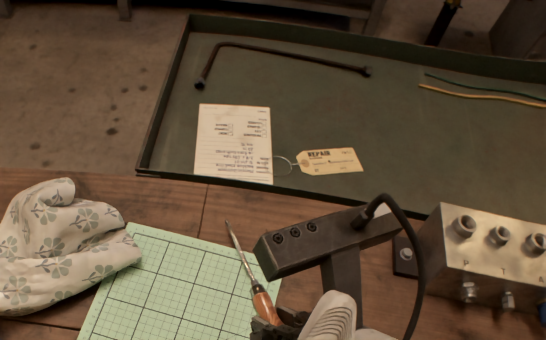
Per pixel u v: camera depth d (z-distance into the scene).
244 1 1.934
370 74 0.807
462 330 0.509
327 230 0.303
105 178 0.596
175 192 0.584
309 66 0.826
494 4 2.176
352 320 0.306
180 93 0.794
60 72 1.975
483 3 2.182
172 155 0.735
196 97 0.789
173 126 0.761
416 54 0.815
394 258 0.536
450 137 0.756
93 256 0.494
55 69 1.986
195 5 2.171
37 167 1.746
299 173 0.718
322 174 0.716
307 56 0.822
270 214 0.570
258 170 0.719
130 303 0.524
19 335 0.515
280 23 0.818
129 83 1.924
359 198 0.700
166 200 0.580
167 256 0.545
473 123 0.772
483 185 0.714
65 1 2.220
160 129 0.759
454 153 0.741
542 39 1.691
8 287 0.479
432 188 0.710
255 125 0.758
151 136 0.715
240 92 0.794
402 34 2.080
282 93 0.793
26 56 2.038
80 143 1.787
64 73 1.970
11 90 1.940
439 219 0.487
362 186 0.709
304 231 0.300
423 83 0.813
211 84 0.803
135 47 2.031
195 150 0.738
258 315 0.516
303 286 0.532
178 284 0.532
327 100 0.787
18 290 0.481
